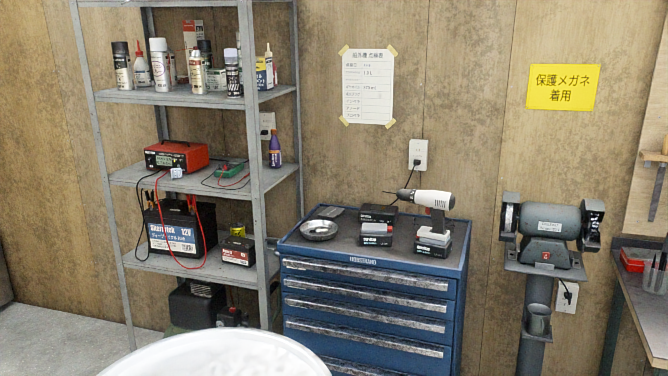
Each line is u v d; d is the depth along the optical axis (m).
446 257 1.727
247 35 1.673
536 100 1.842
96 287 2.935
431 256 1.754
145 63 2.099
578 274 1.713
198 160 2.132
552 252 1.731
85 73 1.938
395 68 1.974
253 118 1.765
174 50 2.269
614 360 2.064
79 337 2.853
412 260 1.727
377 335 1.816
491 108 1.905
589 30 1.724
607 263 1.950
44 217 2.887
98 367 2.611
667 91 1.670
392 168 2.110
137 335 2.858
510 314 2.147
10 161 2.830
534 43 1.789
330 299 1.852
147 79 2.111
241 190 1.898
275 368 1.311
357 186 2.189
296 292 1.886
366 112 2.067
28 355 2.717
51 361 2.665
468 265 2.138
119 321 2.964
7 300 3.128
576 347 2.099
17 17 2.494
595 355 2.083
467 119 1.946
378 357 1.858
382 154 2.104
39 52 2.520
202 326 2.298
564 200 1.926
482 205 2.035
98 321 2.995
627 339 2.019
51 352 2.735
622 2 1.670
